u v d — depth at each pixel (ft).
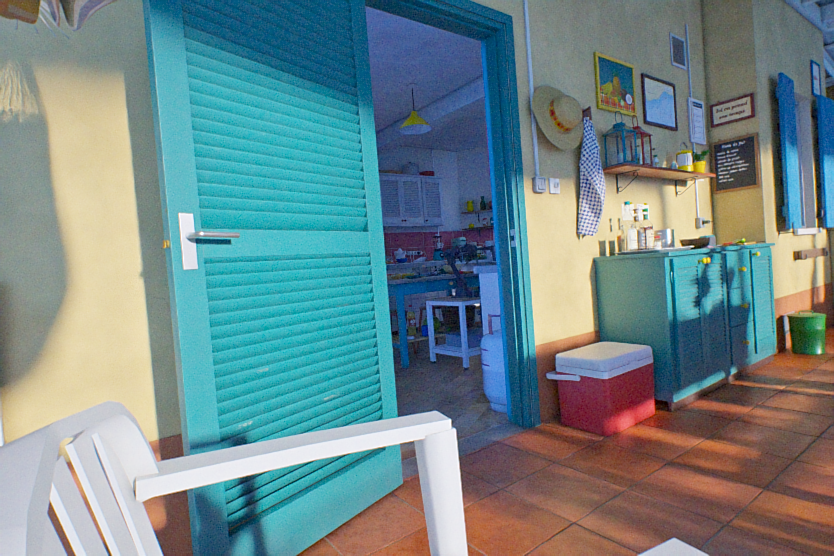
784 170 11.818
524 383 7.972
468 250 13.712
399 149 22.619
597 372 7.356
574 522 5.074
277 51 4.925
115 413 1.604
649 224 10.500
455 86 15.592
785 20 12.876
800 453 6.277
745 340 9.928
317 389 5.181
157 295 4.708
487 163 24.132
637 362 7.803
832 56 17.442
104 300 4.445
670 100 11.167
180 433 4.802
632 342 8.684
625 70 10.003
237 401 4.381
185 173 4.067
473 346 13.118
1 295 4.011
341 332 5.517
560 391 7.981
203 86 4.257
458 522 2.460
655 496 5.465
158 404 4.691
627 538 4.712
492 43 7.911
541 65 8.382
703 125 12.161
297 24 5.202
